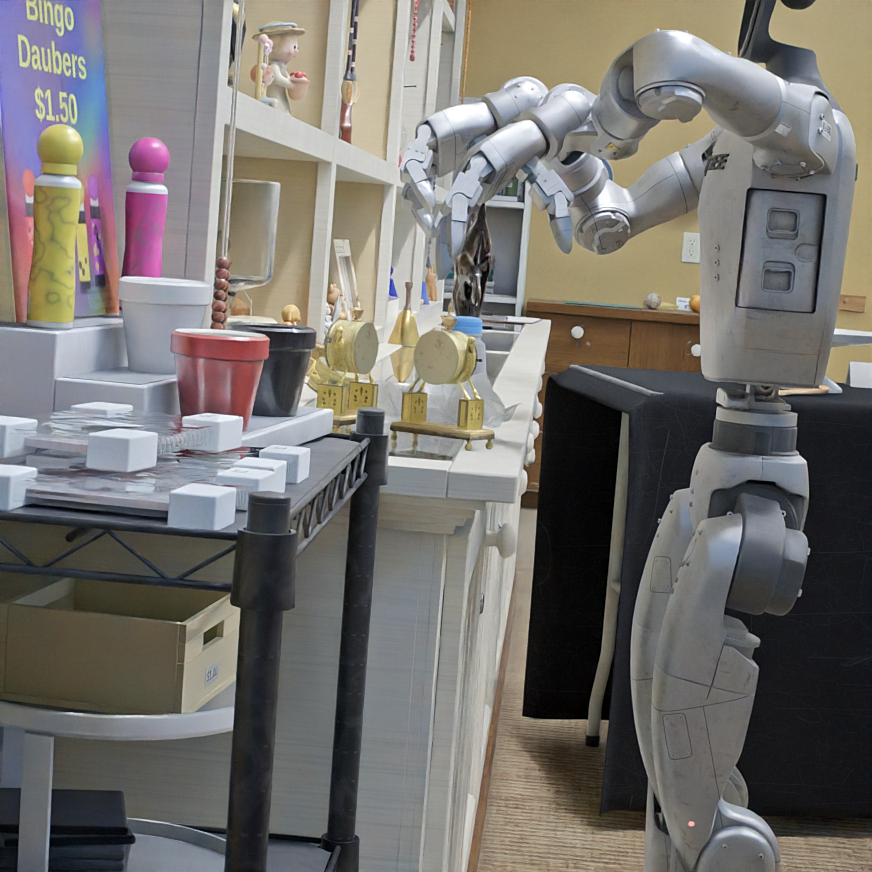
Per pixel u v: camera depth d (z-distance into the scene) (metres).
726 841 1.985
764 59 2.036
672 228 7.491
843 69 7.388
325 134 2.452
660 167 2.208
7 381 1.421
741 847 1.985
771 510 1.999
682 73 1.764
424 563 1.724
